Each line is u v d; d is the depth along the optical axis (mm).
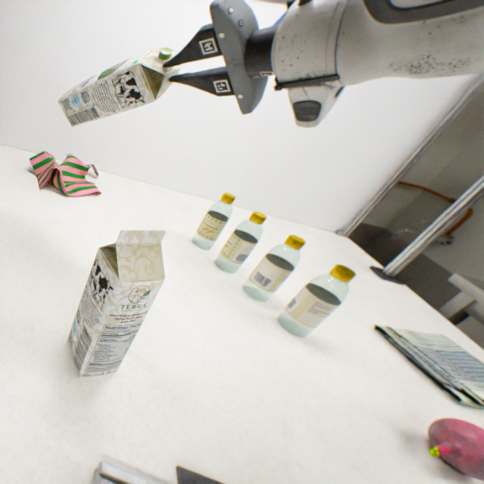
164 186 1212
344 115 953
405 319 733
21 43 1096
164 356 514
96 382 452
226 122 1047
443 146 1420
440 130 898
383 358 605
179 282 697
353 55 242
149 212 989
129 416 418
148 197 1096
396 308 767
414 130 926
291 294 737
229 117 1037
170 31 965
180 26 952
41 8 1027
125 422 410
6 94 1199
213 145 1093
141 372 480
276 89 299
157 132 1121
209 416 438
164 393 456
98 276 390
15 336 495
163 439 400
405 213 1573
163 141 1131
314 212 1113
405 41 215
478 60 199
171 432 410
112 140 1178
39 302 568
